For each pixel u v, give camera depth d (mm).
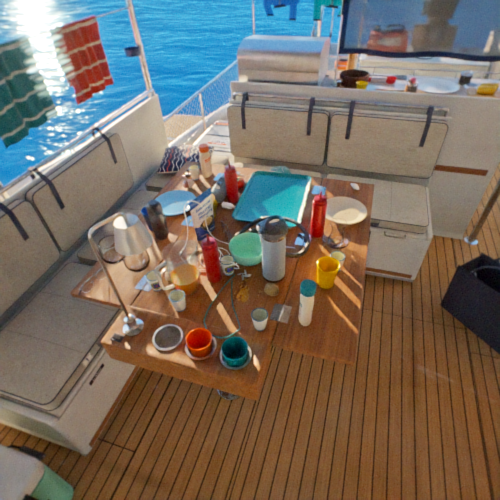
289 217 1503
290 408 1634
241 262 1260
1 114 1422
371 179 2222
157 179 2303
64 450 1528
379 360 1799
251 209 1555
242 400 1670
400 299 2086
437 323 1955
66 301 1547
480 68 3032
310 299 1016
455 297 1917
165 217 1393
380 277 2222
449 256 2339
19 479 1138
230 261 1220
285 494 1383
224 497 1382
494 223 2577
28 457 1188
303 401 1656
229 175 1491
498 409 1596
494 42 1670
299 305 1071
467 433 1525
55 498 1282
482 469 1423
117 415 1634
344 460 1465
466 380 1702
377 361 1795
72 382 1311
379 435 1532
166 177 2312
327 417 1597
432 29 1744
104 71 1947
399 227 1918
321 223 1353
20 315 1509
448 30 1733
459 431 1532
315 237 1403
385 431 1543
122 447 1535
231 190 1545
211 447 1520
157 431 1576
